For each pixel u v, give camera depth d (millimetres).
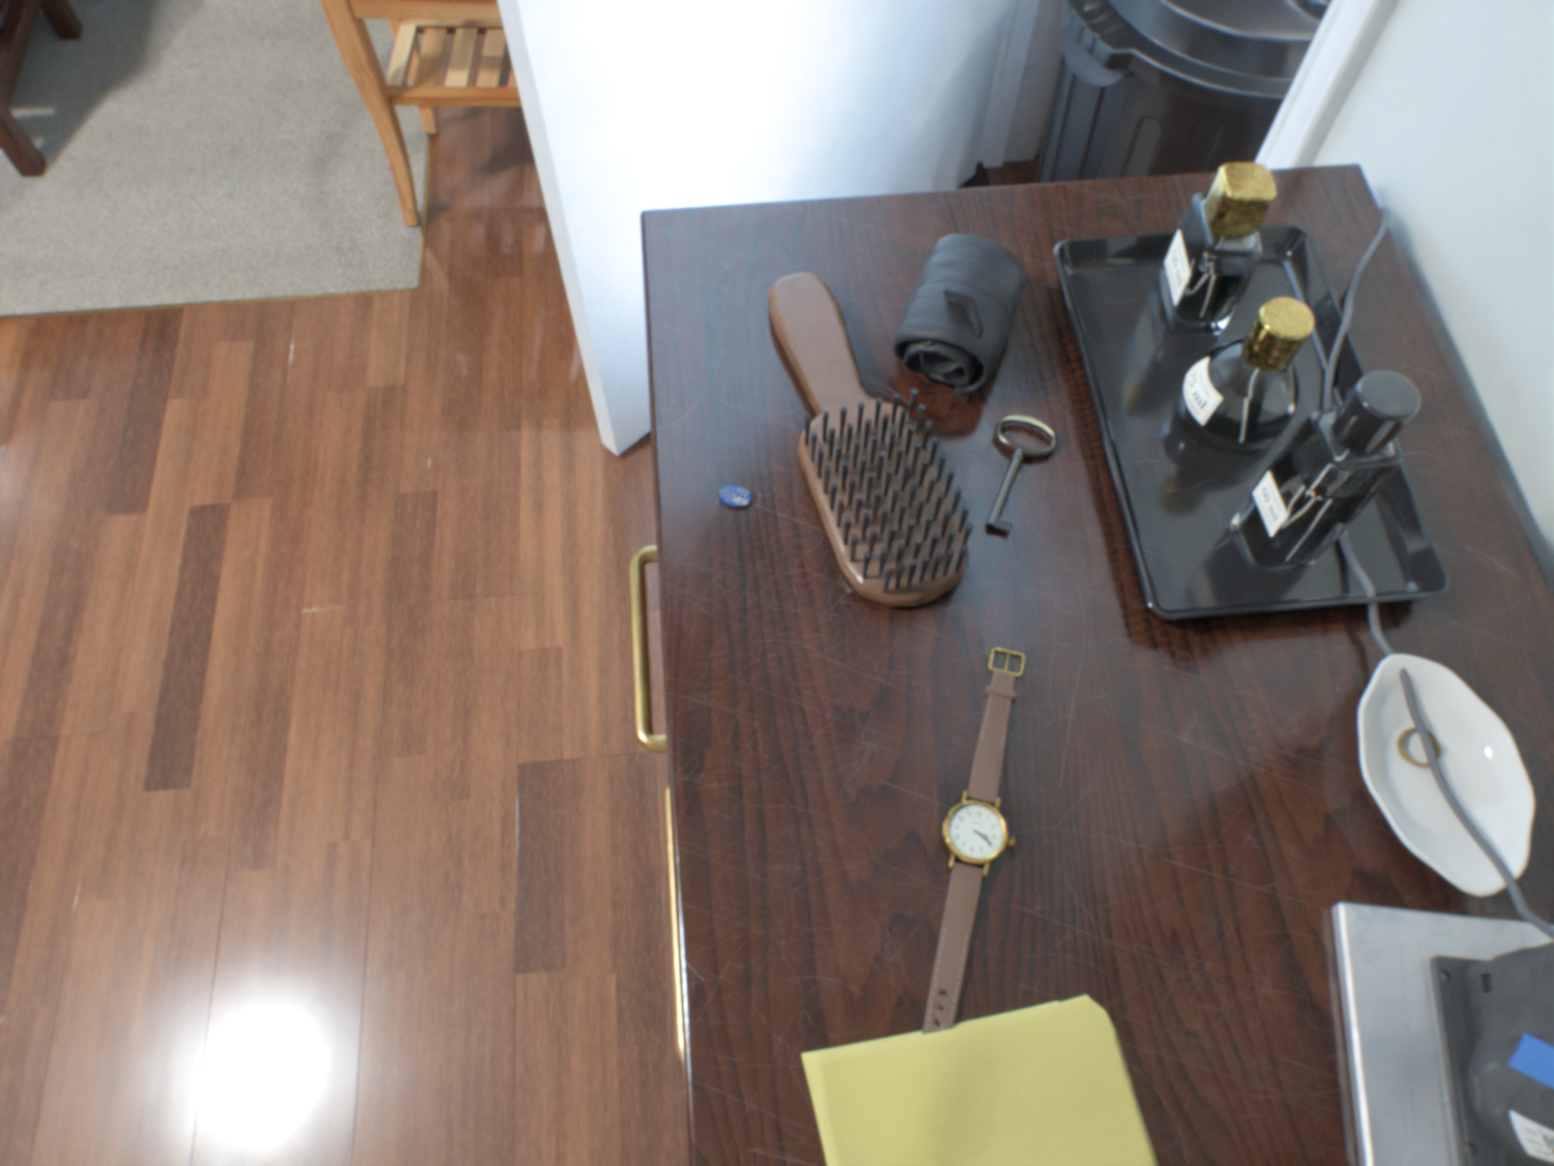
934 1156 470
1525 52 616
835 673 572
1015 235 706
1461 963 497
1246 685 571
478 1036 1303
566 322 1775
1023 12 1673
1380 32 740
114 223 1861
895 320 675
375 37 2070
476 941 1351
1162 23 1302
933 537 562
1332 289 688
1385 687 555
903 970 507
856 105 1513
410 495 1631
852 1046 492
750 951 511
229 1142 1252
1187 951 512
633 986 1329
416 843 1404
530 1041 1301
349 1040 1300
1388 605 592
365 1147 1251
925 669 573
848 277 690
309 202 1885
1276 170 733
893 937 514
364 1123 1262
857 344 667
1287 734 559
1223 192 591
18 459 1654
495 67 1697
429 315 1780
